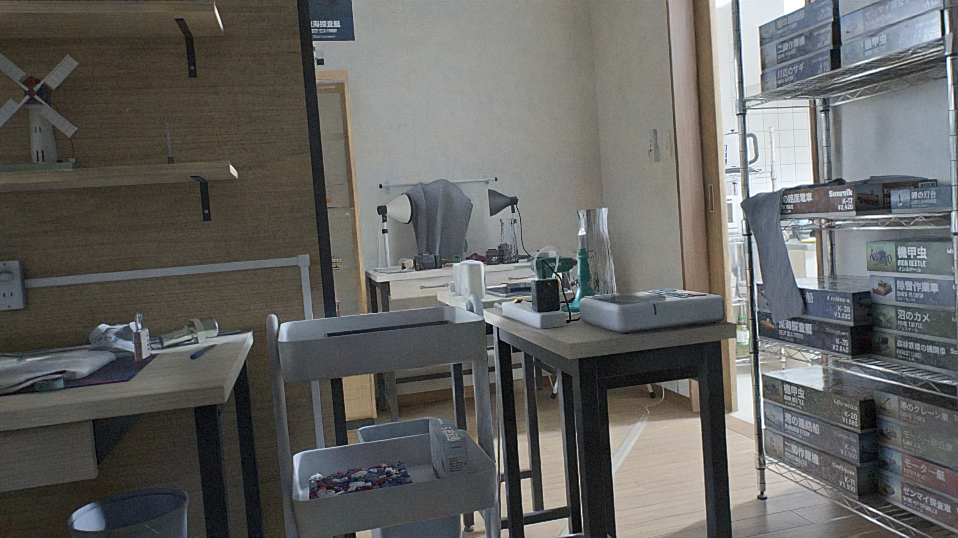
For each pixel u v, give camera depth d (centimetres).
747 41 398.9
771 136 377.2
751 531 201.2
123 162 148.6
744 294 384.9
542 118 387.3
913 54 169.5
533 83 385.3
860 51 176.6
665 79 321.2
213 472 99.7
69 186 142.4
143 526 124.8
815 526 201.3
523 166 385.7
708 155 315.7
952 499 162.6
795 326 201.3
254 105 154.4
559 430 310.5
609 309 115.6
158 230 150.7
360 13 362.0
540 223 389.3
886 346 176.9
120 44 147.6
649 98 336.9
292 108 156.3
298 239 157.6
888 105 203.2
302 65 156.4
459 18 374.3
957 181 146.7
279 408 134.6
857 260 219.6
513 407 159.8
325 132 358.2
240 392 151.0
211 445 99.5
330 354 125.7
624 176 369.6
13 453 93.3
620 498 231.5
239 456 156.4
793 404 205.9
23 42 143.4
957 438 159.2
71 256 146.9
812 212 193.2
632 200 363.2
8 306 142.4
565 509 188.0
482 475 133.1
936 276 161.0
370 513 128.6
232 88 153.1
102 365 115.9
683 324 115.5
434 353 130.3
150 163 149.8
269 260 155.3
